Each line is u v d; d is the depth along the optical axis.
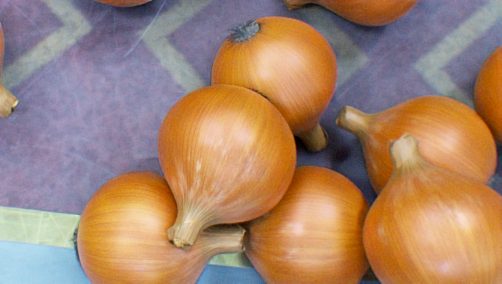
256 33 0.504
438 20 0.582
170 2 0.577
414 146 0.465
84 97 0.555
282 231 0.470
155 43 0.568
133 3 0.540
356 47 0.574
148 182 0.479
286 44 0.494
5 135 0.546
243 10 0.578
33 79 0.557
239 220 0.464
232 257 0.530
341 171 0.549
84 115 0.552
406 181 0.449
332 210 0.468
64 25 0.569
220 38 0.571
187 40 0.570
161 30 0.571
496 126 0.519
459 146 0.479
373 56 0.572
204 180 0.446
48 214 0.532
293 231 0.467
